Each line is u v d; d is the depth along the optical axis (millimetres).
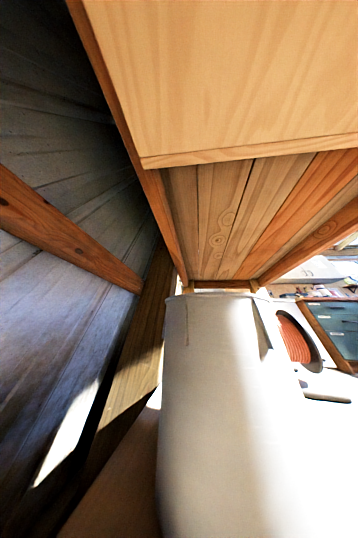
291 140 165
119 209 499
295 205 396
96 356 349
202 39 108
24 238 203
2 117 196
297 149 173
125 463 142
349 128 153
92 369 334
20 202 184
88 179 357
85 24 130
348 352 1123
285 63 117
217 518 83
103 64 150
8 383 191
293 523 80
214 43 109
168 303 233
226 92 132
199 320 168
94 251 313
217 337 150
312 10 97
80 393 299
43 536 193
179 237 555
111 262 374
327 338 1233
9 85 212
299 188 348
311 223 462
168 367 161
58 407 255
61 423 256
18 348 201
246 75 123
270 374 129
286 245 589
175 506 95
